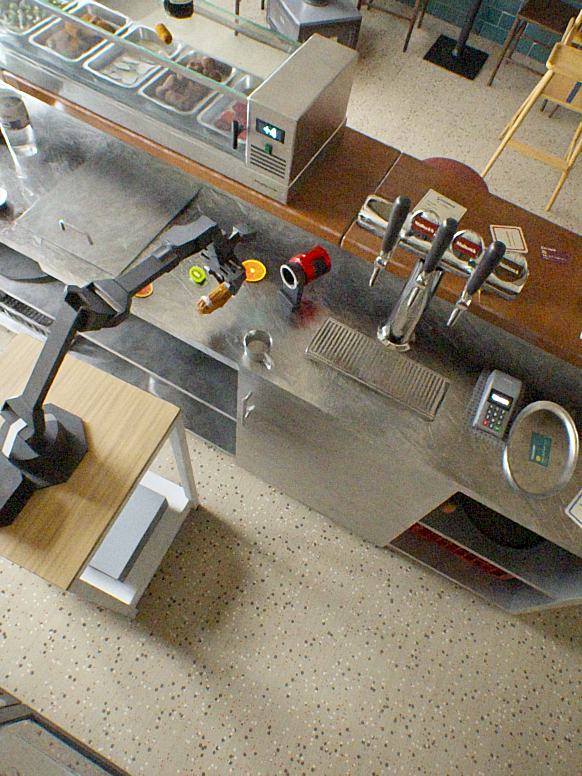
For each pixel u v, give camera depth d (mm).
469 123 3414
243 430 1713
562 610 2045
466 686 1879
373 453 1379
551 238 1435
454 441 1313
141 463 1207
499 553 1656
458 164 2027
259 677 1814
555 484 1290
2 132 1614
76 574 1087
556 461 1320
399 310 1305
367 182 1445
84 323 981
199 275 1439
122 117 1401
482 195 1480
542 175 3261
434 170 1504
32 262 1943
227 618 1889
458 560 1960
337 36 3351
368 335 1429
